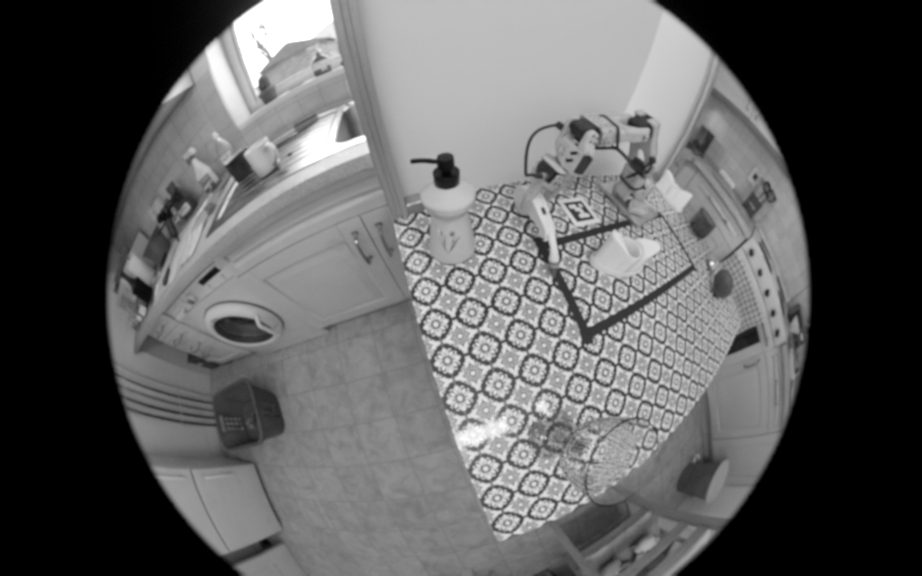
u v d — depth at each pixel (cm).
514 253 36.2
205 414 74.0
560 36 13.7
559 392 27.3
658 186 45.4
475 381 28.6
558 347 29.9
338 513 70.2
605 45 13.2
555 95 25.0
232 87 23.1
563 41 14.6
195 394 70.2
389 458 88.1
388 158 27.7
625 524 35.3
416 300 33.4
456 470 85.8
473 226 38.6
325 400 99.3
